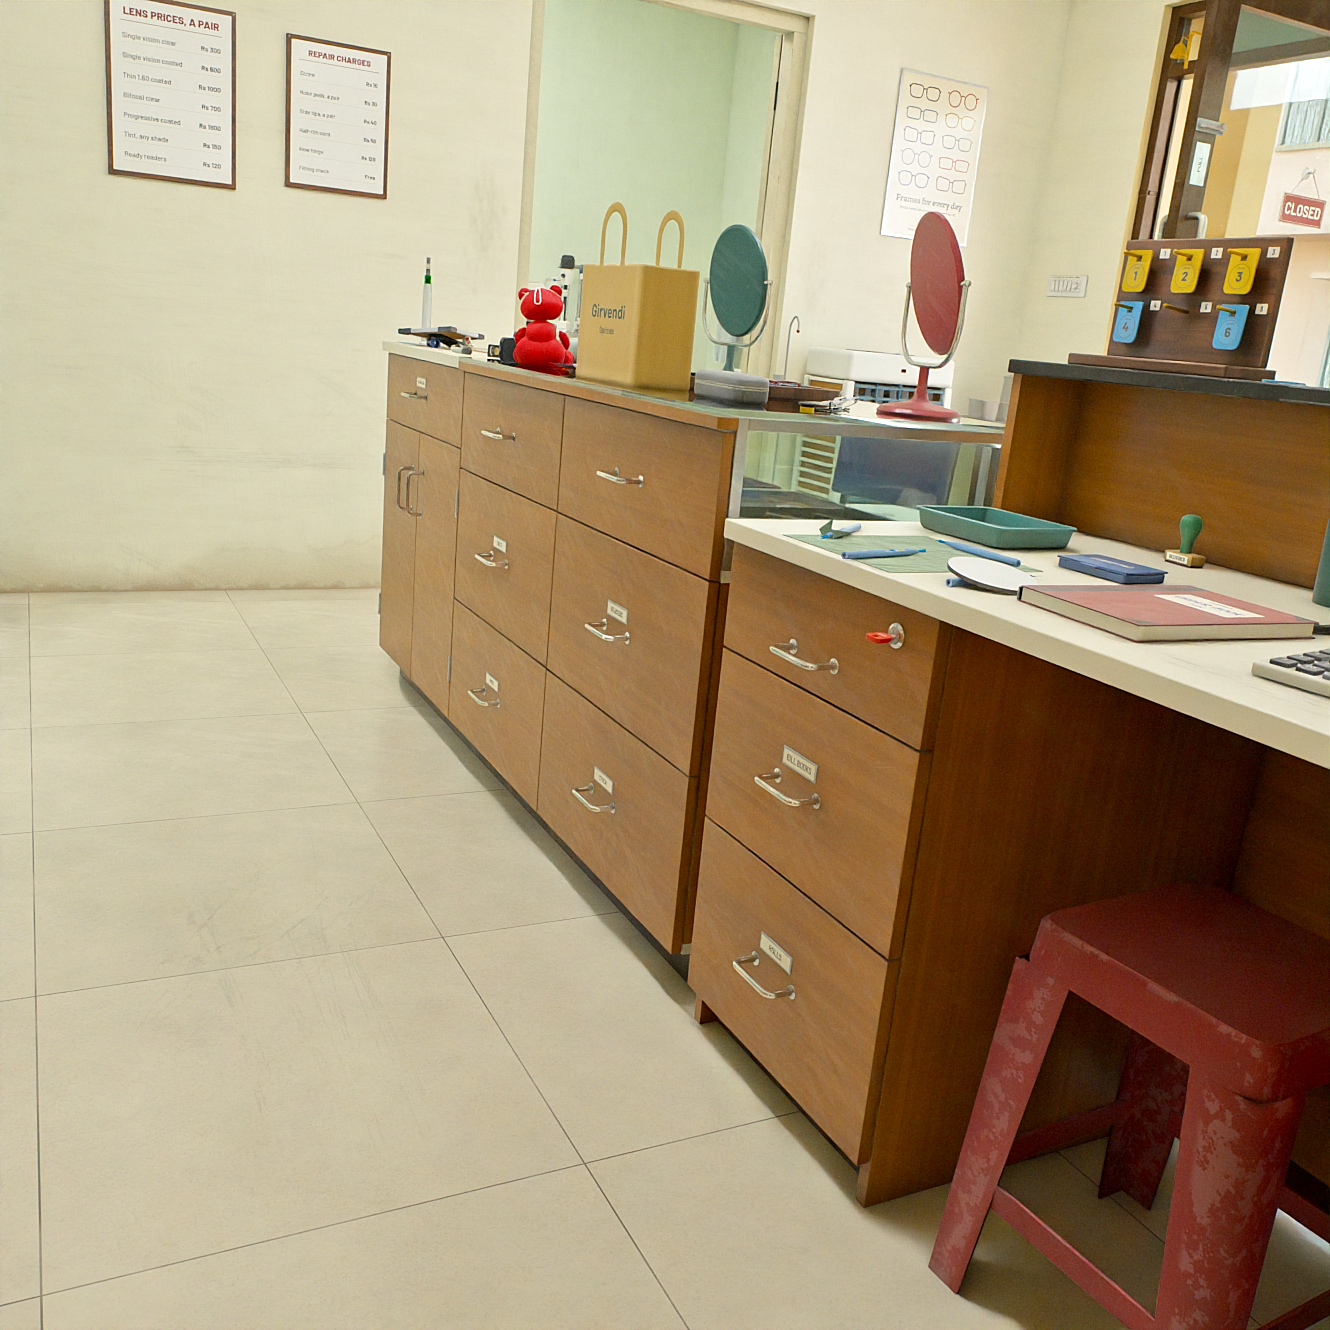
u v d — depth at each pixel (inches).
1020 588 49.80
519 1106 63.56
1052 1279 55.08
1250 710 37.09
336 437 166.87
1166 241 65.81
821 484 191.09
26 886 81.36
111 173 146.30
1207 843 62.60
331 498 168.81
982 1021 58.59
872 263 196.97
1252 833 63.40
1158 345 66.53
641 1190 58.24
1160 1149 59.13
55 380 149.99
